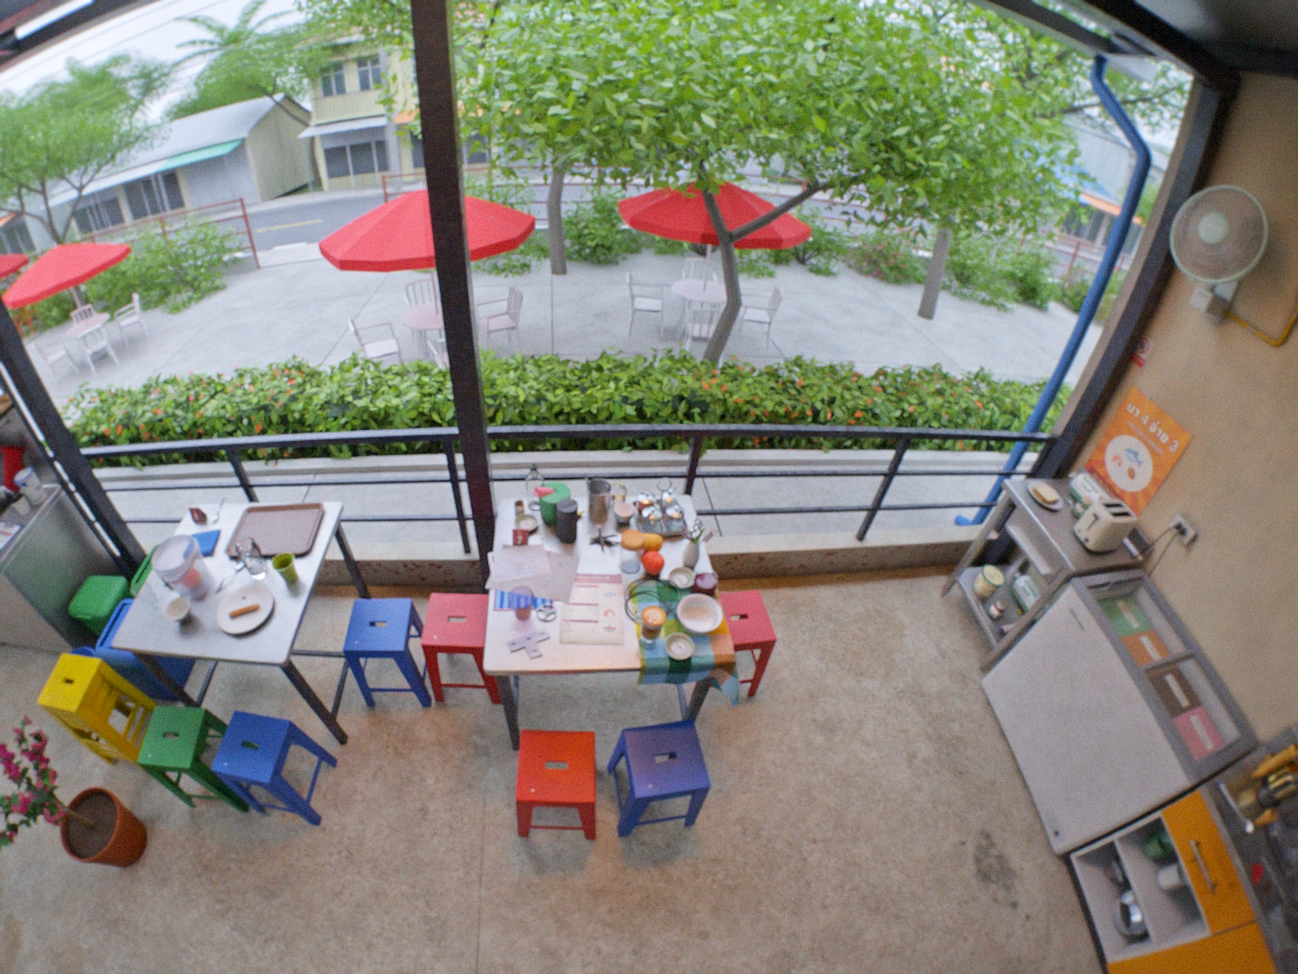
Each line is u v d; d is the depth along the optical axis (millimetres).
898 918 1480
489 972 1453
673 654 1623
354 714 2223
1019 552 2555
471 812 1913
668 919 1590
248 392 3632
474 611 2131
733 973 1421
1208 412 1322
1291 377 921
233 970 1347
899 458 2316
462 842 1820
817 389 3475
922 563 2803
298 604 1775
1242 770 885
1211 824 843
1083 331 1915
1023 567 2517
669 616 1746
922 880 1573
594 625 1725
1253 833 725
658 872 1727
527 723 2217
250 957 1396
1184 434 1452
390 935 1531
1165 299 1464
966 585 2456
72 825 1463
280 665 1603
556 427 2209
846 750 2046
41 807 1226
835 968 1383
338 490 3396
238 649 1619
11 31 1151
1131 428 1748
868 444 3626
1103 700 1422
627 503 2081
